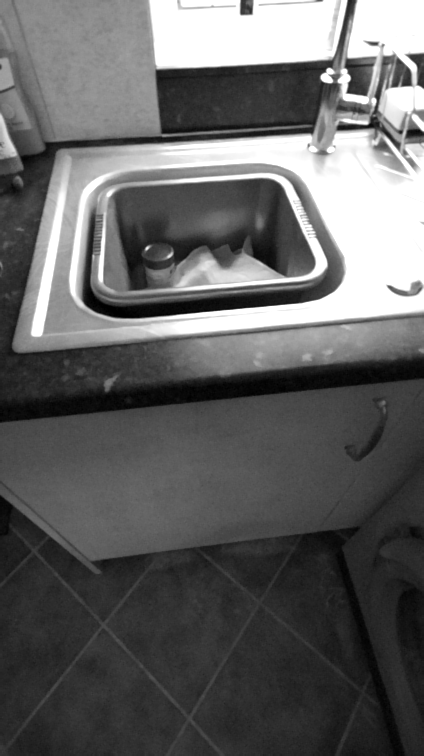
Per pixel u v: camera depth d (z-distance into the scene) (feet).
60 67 2.202
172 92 2.341
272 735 3.083
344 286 1.675
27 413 1.401
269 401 1.655
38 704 3.209
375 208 2.030
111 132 2.478
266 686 3.252
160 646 3.414
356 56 2.322
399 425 1.981
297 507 2.855
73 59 2.182
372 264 1.766
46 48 2.135
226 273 2.403
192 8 2.493
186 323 1.533
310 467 2.284
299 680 3.274
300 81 2.376
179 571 3.754
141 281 2.497
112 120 2.427
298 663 3.338
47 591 3.670
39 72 2.210
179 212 2.368
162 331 1.505
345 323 1.540
